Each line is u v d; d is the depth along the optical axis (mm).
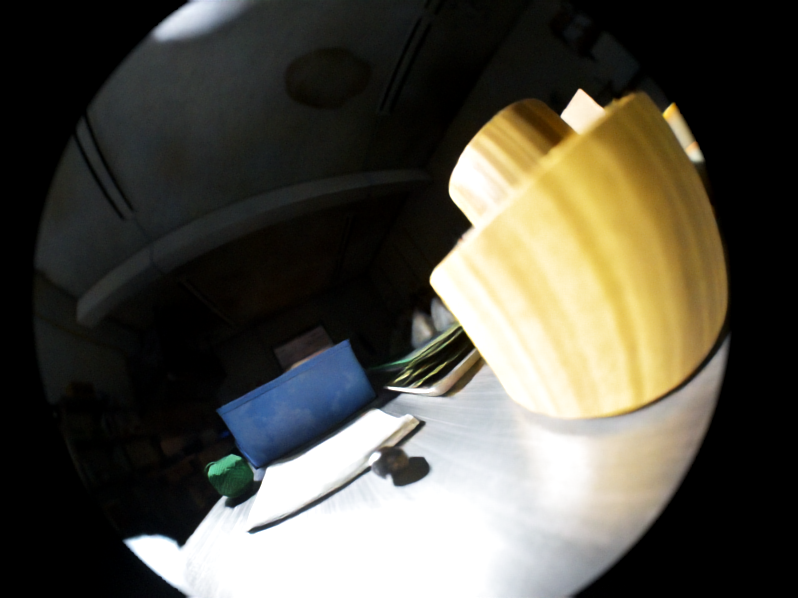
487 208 116
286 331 5005
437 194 3093
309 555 55
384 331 5898
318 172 2067
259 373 4373
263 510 103
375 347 5632
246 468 192
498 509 50
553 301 56
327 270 4628
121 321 1350
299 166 1833
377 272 5833
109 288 851
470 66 1276
